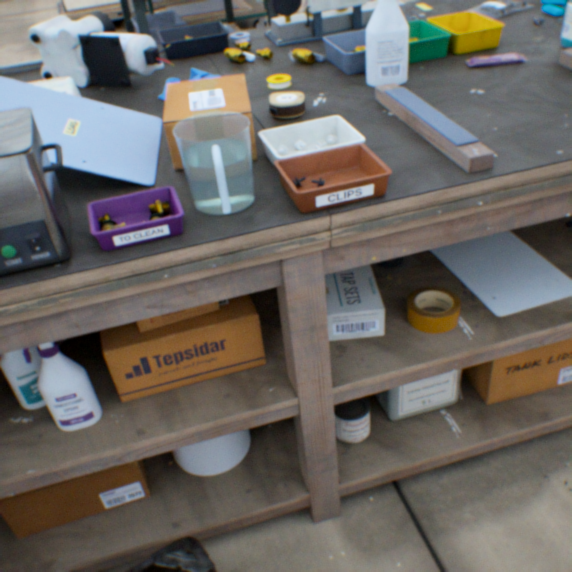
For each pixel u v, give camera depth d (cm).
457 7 185.2
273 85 145.7
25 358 115.3
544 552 146.2
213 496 151.2
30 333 101.2
